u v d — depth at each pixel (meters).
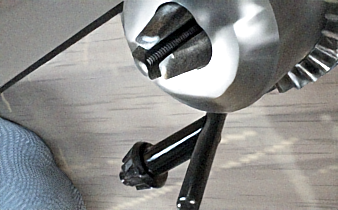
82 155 0.250
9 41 0.069
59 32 0.076
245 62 0.123
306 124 0.193
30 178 0.244
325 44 0.138
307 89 0.188
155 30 0.121
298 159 0.200
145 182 0.156
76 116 0.243
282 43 0.123
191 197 0.132
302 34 0.129
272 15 0.121
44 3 0.072
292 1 0.125
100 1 0.082
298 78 0.146
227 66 0.124
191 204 0.132
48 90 0.245
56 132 0.253
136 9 0.130
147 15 0.129
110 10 0.086
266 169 0.208
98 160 0.247
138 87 0.221
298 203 0.207
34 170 0.247
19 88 0.253
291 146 0.199
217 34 0.123
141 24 0.131
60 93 0.242
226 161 0.215
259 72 0.125
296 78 0.145
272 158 0.205
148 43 0.121
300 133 0.196
